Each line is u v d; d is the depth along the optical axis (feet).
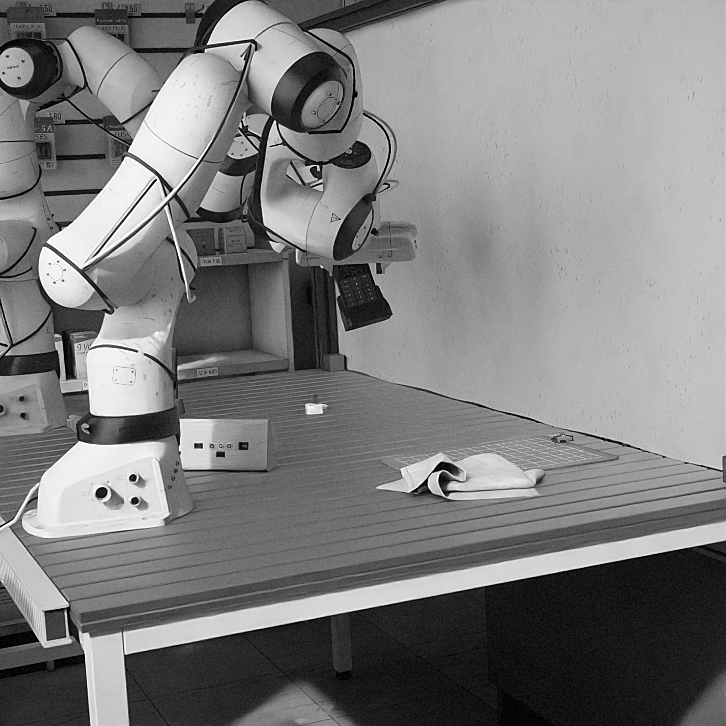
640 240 6.532
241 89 5.240
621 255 6.726
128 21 11.571
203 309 12.202
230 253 11.456
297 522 5.609
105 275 5.447
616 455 6.541
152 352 5.721
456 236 8.292
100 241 5.359
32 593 4.837
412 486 6.087
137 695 10.402
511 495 5.863
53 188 11.469
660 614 7.391
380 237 7.218
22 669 10.989
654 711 7.546
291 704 10.054
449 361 8.537
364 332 9.784
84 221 5.492
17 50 7.676
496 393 8.019
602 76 6.720
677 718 7.346
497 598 9.168
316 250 6.692
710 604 6.964
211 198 7.912
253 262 11.306
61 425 8.254
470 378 8.350
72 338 10.926
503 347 7.891
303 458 6.915
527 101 7.366
